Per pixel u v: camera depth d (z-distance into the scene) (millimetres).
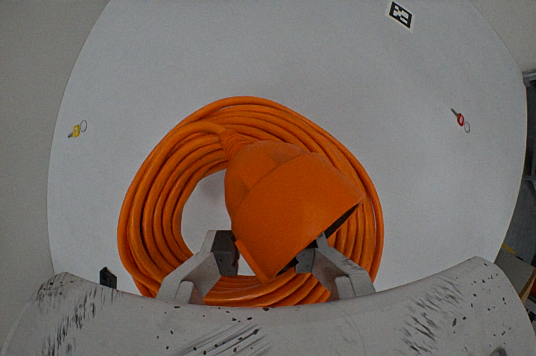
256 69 259
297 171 70
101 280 284
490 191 281
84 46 243
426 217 287
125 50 250
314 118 268
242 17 247
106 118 266
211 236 88
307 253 80
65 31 176
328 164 78
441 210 285
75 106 261
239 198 76
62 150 272
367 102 264
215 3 242
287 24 249
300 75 260
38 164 243
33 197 240
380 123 267
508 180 277
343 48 253
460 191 281
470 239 295
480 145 268
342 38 251
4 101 105
